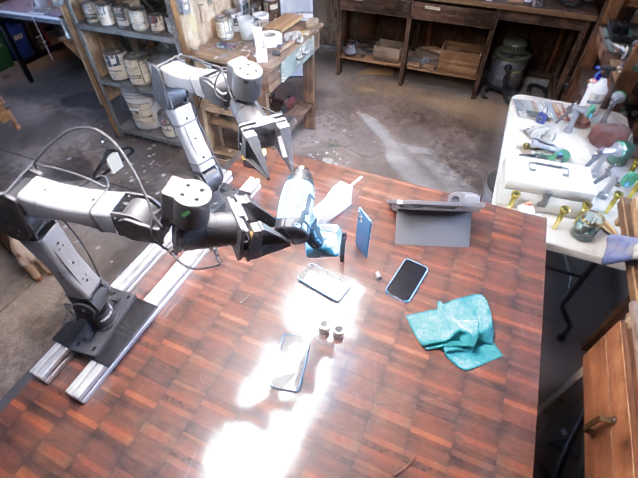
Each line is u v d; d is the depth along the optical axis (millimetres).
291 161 846
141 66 2805
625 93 1950
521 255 1207
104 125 3511
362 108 3649
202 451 842
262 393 927
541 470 1412
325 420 883
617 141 1776
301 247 1240
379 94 3831
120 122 3541
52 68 4376
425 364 971
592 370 1163
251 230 683
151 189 2886
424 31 4137
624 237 1220
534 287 1125
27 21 4410
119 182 2948
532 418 878
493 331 1016
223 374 960
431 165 3043
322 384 940
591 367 1175
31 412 899
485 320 1013
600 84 2007
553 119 2074
